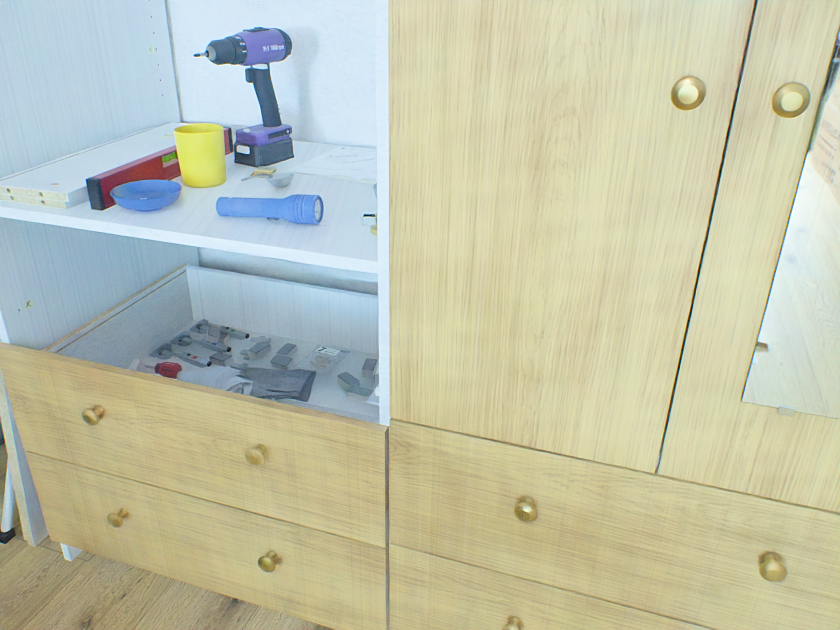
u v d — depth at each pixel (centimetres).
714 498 91.3
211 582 134.8
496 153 81.3
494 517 104.8
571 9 72.4
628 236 80.4
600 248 82.1
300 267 171.7
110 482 131.7
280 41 131.9
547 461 97.4
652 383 87.2
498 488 102.2
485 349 93.0
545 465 97.8
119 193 114.0
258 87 133.3
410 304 93.8
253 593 132.0
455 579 113.0
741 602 96.9
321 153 145.9
